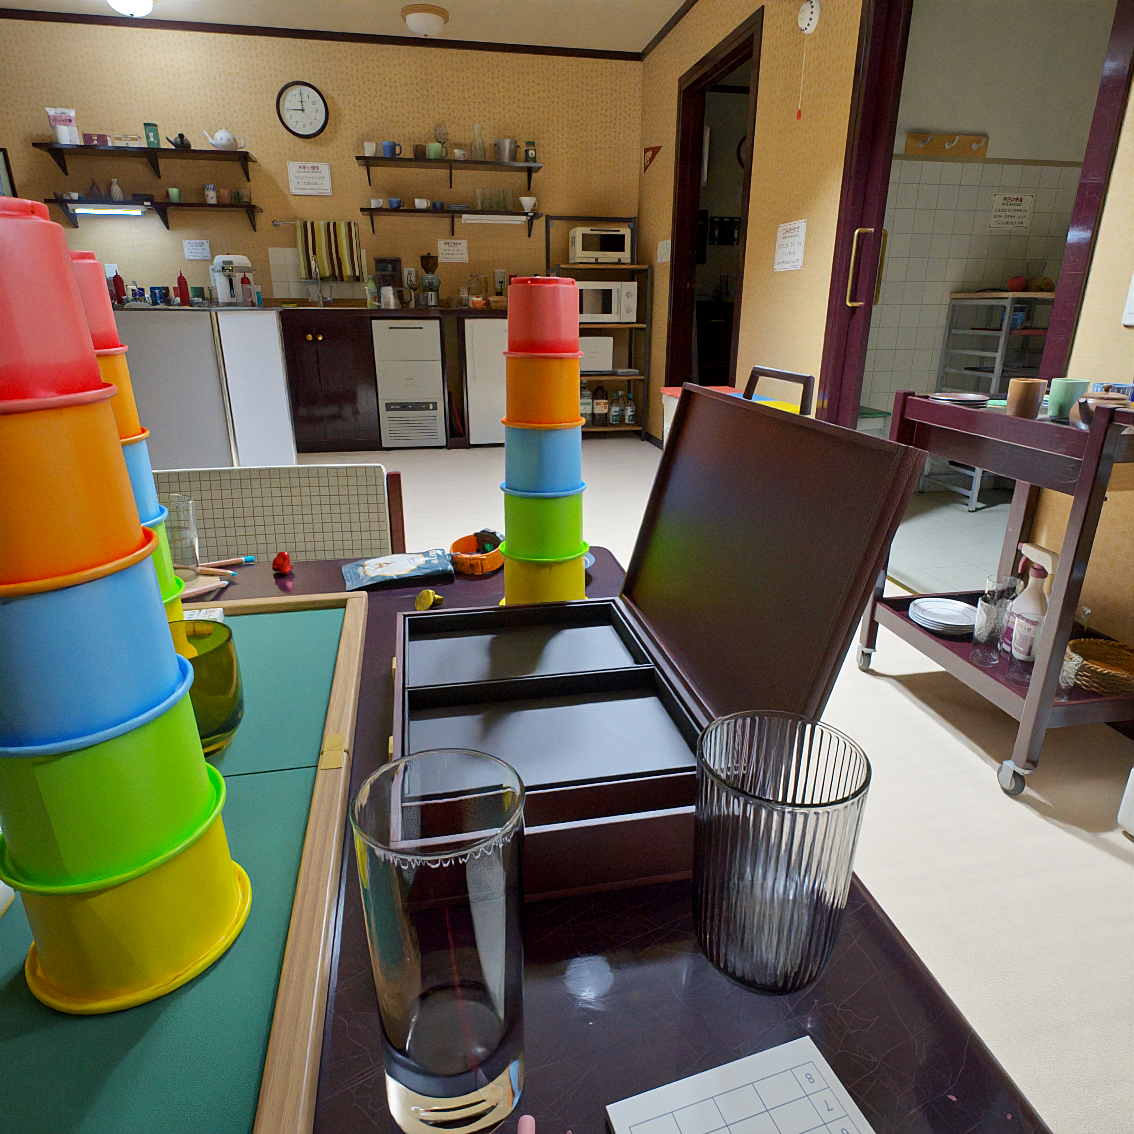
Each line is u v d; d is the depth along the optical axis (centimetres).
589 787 45.4
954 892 120.9
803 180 288.4
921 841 132.4
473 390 467.8
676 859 43.5
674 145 427.9
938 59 311.7
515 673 62.5
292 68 443.0
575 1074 33.0
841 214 261.9
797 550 46.7
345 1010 35.8
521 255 501.1
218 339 261.2
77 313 29.0
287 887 41.8
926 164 325.1
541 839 41.0
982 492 378.3
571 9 404.3
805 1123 30.5
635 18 416.6
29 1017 34.2
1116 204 160.4
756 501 52.8
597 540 299.1
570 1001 36.4
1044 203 341.1
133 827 32.9
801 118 287.2
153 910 34.4
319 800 47.5
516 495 75.1
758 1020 35.5
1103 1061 94.1
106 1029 33.6
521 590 78.1
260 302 471.6
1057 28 316.7
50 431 27.9
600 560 98.8
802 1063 32.9
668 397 344.6
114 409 56.9
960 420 151.5
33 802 31.1
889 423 363.0
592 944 39.6
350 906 42.0
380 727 59.7
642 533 71.5
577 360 73.3
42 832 31.6
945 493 376.0
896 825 136.4
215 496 114.4
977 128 324.1
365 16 415.8
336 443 470.3
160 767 33.5
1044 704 135.0
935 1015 35.8
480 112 468.9
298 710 59.9
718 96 546.4
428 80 458.0
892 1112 31.5
